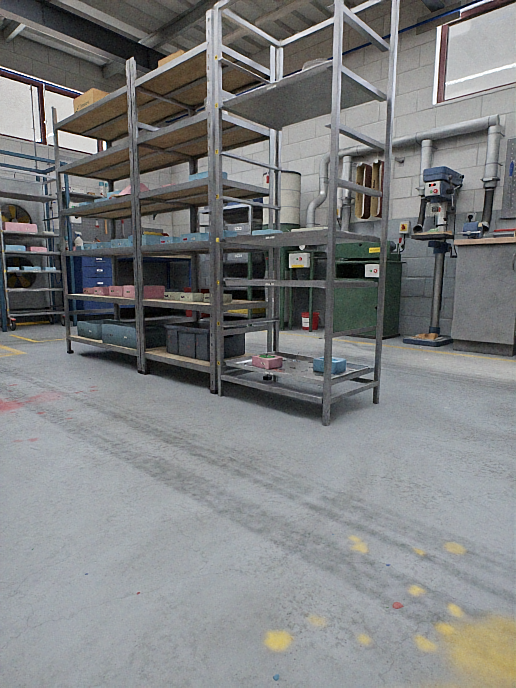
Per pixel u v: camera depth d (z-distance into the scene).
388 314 4.238
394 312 4.331
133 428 1.728
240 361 2.241
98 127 3.107
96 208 3.022
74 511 1.119
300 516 1.102
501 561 0.932
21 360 3.082
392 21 1.826
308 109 1.989
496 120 3.653
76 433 1.670
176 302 2.374
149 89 2.490
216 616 0.777
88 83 5.770
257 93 1.834
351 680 0.656
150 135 2.359
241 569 0.902
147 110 2.807
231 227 5.556
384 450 1.523
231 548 0.971
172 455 1.471
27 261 5.299
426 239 3.888
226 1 1.869
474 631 0.748
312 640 0.727
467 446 1.563
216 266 2.139
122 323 3.026
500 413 1.944
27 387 2.346
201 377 2.598
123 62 4.990
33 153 5.368
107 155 2.695
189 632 0.742
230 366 2.146
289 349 3.606
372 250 4.178
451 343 3.979
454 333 3.549
